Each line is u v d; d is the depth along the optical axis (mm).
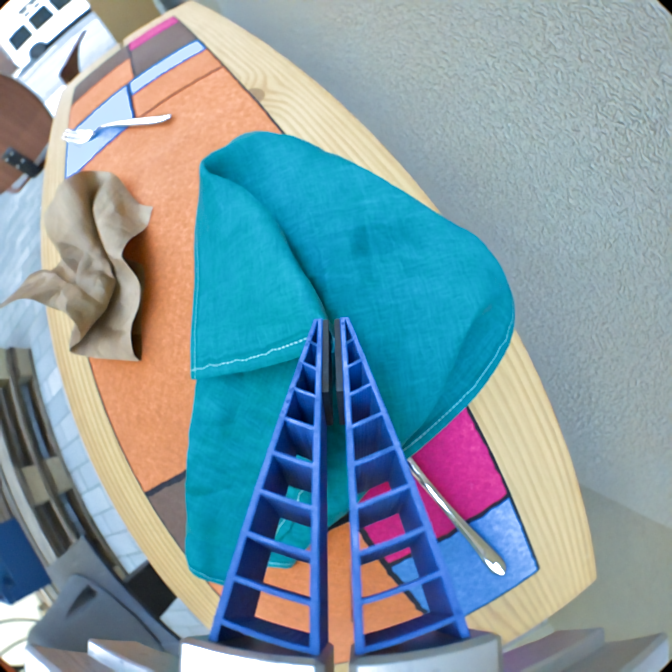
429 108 183
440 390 139
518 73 93
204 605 161
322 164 168
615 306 126
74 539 622
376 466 64
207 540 152
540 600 139
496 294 147
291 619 153
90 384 185
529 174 142
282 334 121
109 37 1259
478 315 136
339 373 82
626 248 99
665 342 91
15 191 498
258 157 172
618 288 118
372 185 164
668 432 97
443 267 148
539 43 65
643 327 107
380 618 149
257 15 267
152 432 174
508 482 156
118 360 181
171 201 190
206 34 225
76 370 188
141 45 239
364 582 154
